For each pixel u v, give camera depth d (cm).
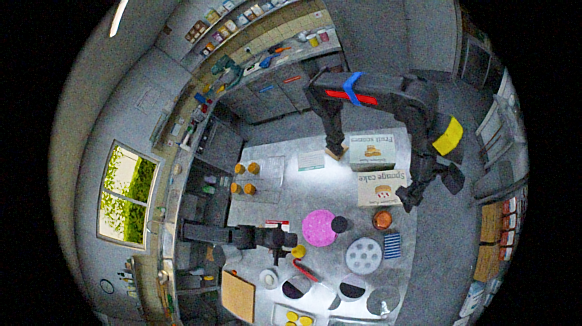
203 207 233.0
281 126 227.6
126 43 40.6
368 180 50.0
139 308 63.1
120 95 93.6
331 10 65.0
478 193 57.1
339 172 67.3
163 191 170.7
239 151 240.2
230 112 294.1
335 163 69.8
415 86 13.5
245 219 85.3
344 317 40.6
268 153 93.8
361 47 92.0
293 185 77.2
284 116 232.5
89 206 55.5
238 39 147.3
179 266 129.1
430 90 12.1
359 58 104.0
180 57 160.3
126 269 84.9
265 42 154.2
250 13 100.0
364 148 54.5
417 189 21.3
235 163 231.9
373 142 53.2
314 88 30.6
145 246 128.4
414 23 60.5
